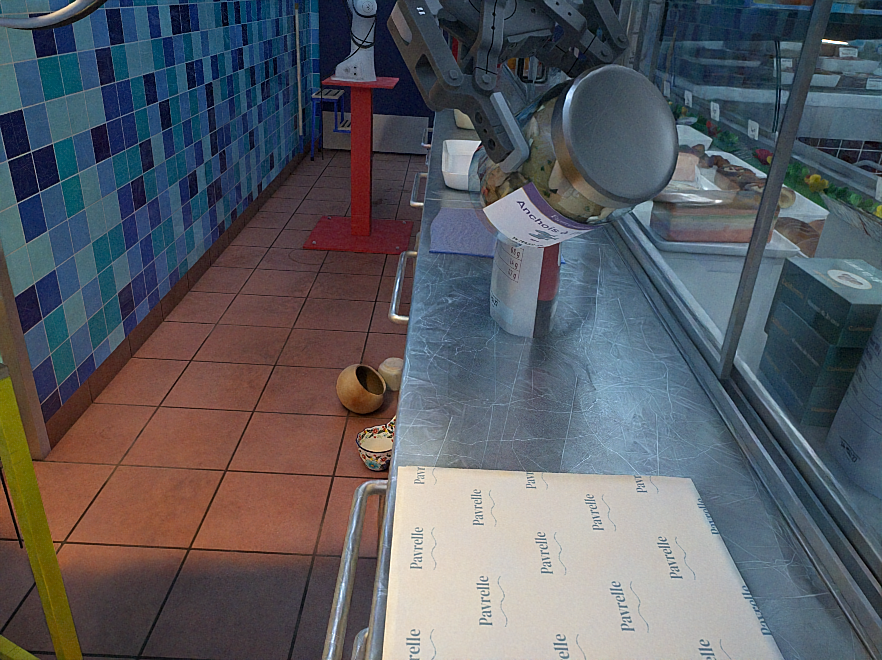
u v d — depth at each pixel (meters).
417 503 0.412
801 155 1.853
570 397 0.566
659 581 0.367
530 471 0.475
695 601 0.356
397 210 4.240
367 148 3.523
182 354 2.498
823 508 0.440
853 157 3.125
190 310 2.826
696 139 2.072
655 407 0.559
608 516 0.411
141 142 2.440
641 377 0.602
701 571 0.375
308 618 1.496
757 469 0.492
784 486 0.459
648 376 0.604
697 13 0.936
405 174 5.059
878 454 0.584
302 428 2.127
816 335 0.668
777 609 0.378
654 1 0.941
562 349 0.641
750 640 0.336
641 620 0.344
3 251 1.697
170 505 1.788
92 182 2.112
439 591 0.353
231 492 1.846
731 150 2.132
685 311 0.681
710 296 0.976
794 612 0.377
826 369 0.657
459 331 0.663
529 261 0.628
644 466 0.487
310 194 4.450
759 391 0.547
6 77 1.672
